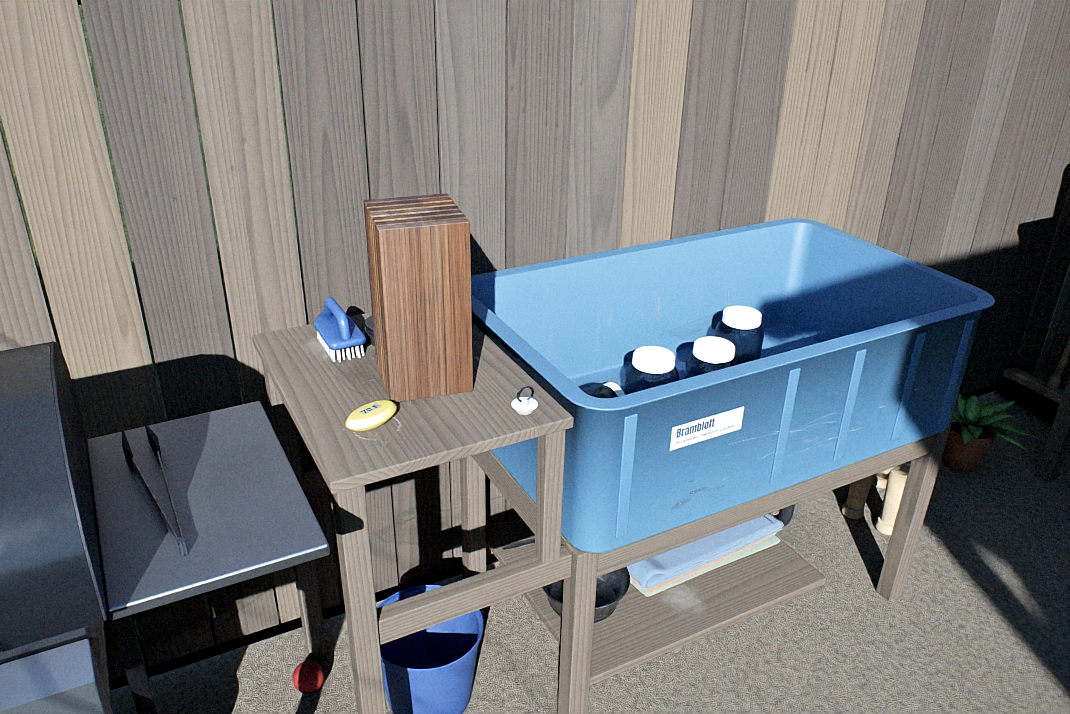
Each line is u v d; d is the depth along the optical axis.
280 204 1.525
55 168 1.331
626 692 1.811
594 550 1.445
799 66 1.949
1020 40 2.269
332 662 1.869
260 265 1.555
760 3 1.825
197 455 1.189
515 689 1.813
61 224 1.369
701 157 1.927
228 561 0.999
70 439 0.958
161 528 1.049
